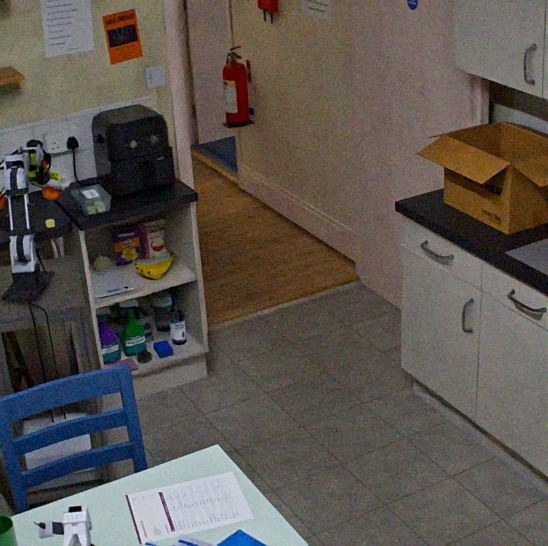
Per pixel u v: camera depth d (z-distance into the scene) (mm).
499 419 3778
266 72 5973
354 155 5169
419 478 3881
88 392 2900
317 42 5369
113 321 4678
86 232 4460
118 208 4055
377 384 4492
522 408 3633
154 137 4070
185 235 4354
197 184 6782
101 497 2694
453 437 4105
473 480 3848
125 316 4704
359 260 5382
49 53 4098
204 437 4205
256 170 6445
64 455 3730
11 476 2850
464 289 3765
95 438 3977
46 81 4138
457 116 4251
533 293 3411
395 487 3842
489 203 3701
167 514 2617
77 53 4159
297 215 6067
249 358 4751
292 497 3824
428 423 4203
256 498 2660
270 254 5747
